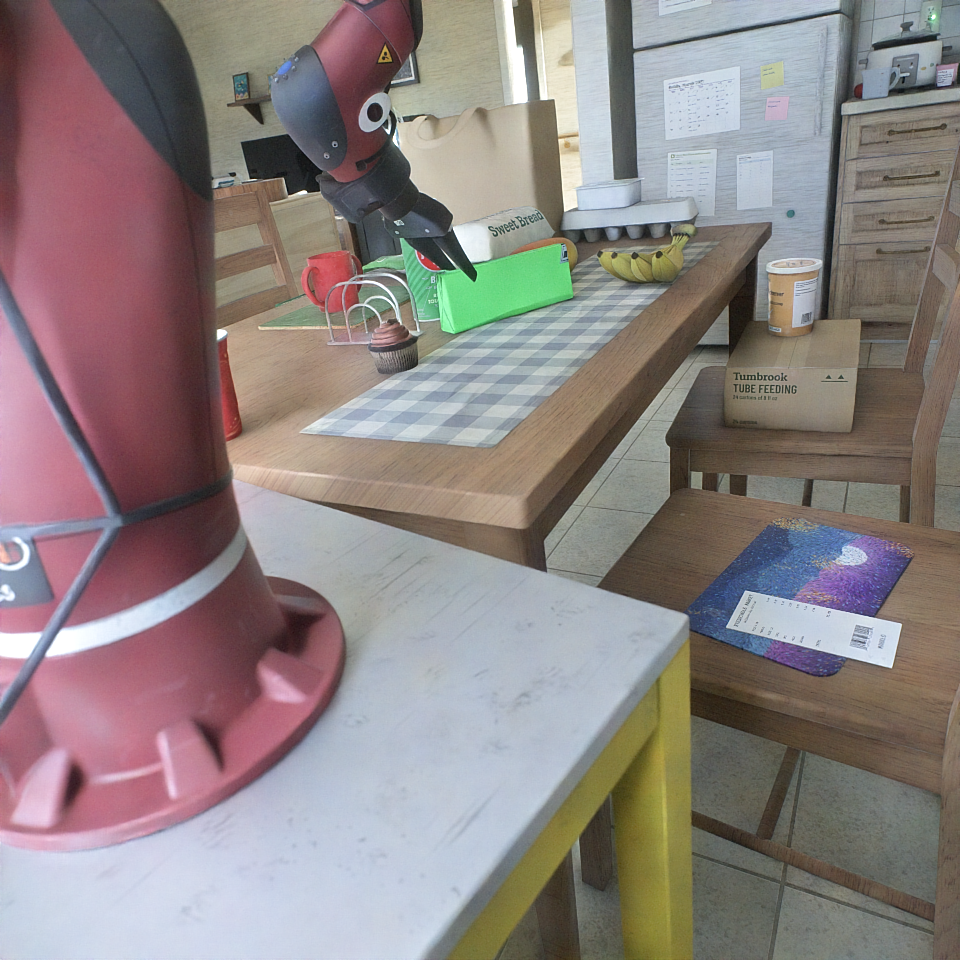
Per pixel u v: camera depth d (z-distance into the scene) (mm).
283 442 765
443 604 458
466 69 5040
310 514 599
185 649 346
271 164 5874
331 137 800
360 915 280
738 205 2866
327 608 454
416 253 1126
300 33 5495
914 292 2821
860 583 888
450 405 794
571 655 398
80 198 287
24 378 286
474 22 4877
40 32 288
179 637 343
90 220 289
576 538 1955
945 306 2793
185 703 351
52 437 293
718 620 862
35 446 292
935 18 2862
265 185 2233
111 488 300
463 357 955
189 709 353
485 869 290
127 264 298
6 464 292
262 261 1949
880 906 989
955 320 1084
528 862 319
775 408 1301
